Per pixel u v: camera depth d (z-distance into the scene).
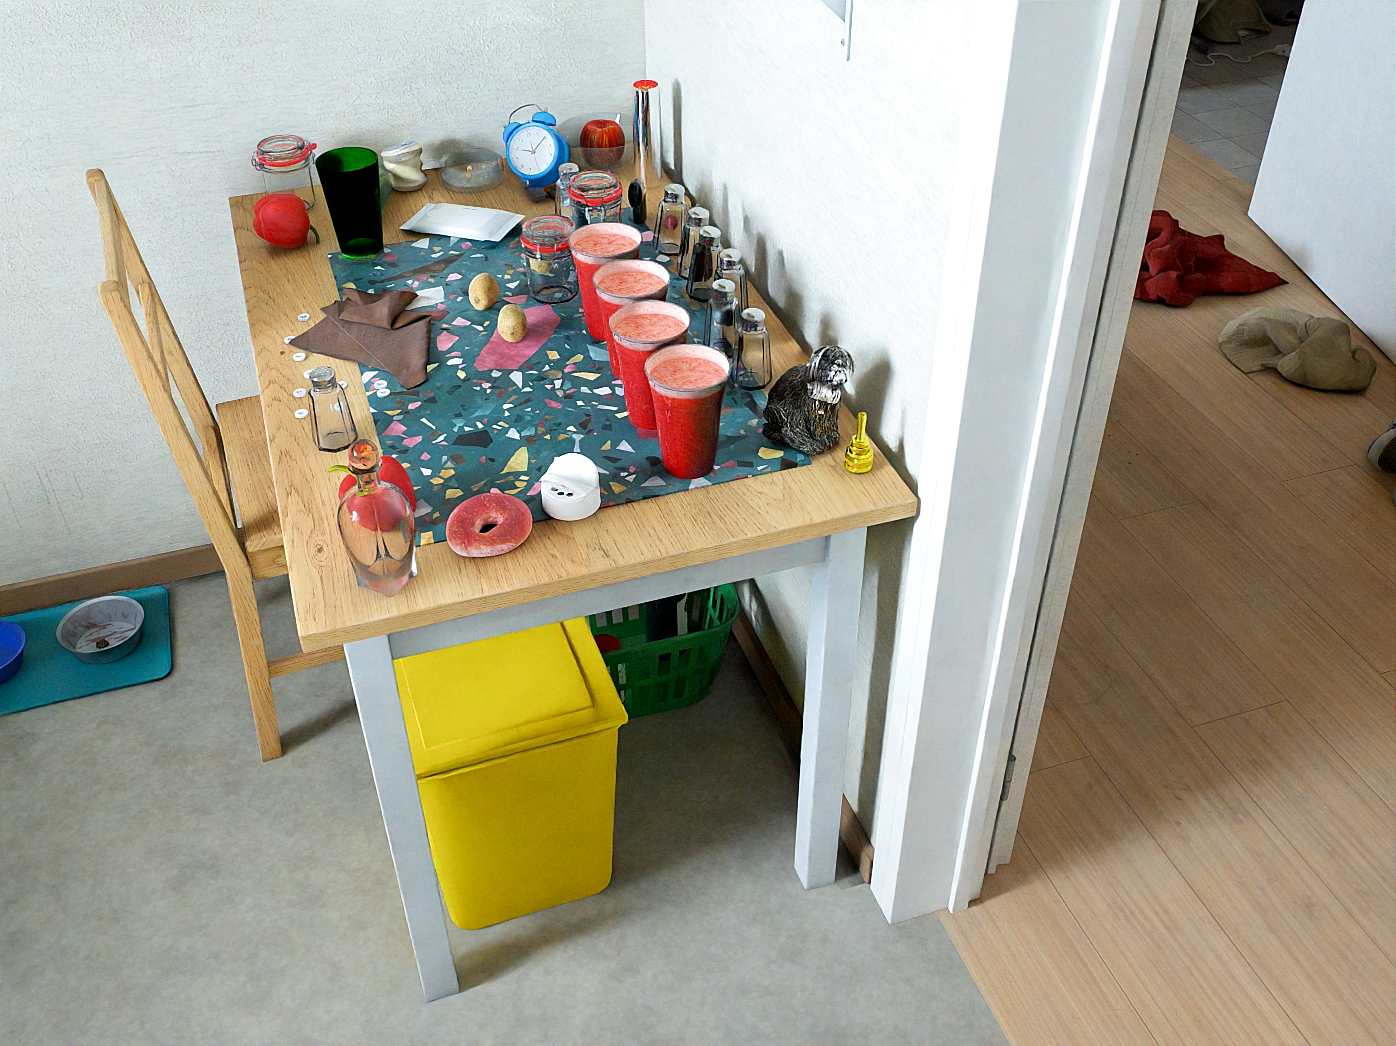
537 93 2.287
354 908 2.020
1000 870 2.065
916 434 1.578
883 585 1.774
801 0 1.636
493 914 1.972
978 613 1.633
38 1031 1.867
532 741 1.750
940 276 1.438
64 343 2.279
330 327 1.873
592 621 2.432
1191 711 2.320
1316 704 2.331
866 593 1.839
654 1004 1.892
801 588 2.102
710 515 1.541
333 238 2.087
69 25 1.997
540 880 1.958
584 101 2.322
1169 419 3.012
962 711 1.738
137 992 1.913
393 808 1.643
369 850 2.104
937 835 1.890
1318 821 2.134
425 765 1.717
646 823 2.141
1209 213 3.811
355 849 2.105
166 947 1.970
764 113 1.832
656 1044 1.845
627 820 2.146
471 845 1.850
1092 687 2.367
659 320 1.638
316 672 2.410
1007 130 1.239
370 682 1.512
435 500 1.561
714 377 1.535
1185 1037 1.847
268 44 2.102
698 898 2.030
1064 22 1.191
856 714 1.980
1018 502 1.539
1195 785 2.193
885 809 1.904
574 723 1.771
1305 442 2.939
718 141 2.038
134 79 2.070
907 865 1.910
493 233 2.063
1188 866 2.068
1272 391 3.097
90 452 2.411
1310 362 3.067
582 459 1.536
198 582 2.604
